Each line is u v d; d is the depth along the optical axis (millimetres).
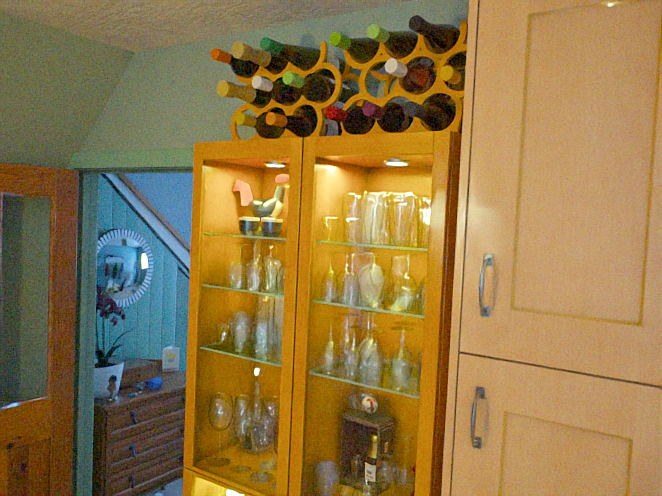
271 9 1766
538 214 1039
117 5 1790
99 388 3104
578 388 999
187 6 1772
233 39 2032
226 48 2051
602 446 986
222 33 2026
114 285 3428
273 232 1635
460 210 1110
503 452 1079
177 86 2195
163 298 3768
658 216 928
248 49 1548
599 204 982
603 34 974
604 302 981
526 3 1036
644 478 945
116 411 3072
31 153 2404
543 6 1020
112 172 2483
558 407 1018
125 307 3528
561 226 1017
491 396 1085
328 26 1810
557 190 1020
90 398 2714
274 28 1929
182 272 3920
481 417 1096
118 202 3438
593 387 986
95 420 3044
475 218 1096
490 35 1074
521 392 1054
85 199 2611
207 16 1856
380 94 1712
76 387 2650
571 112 1005
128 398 3141
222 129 2069
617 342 964
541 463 1043
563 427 1021
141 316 3632
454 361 1122
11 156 2356
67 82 2246
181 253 3875
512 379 1062
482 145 1086
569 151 1008
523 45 1041
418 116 1305
